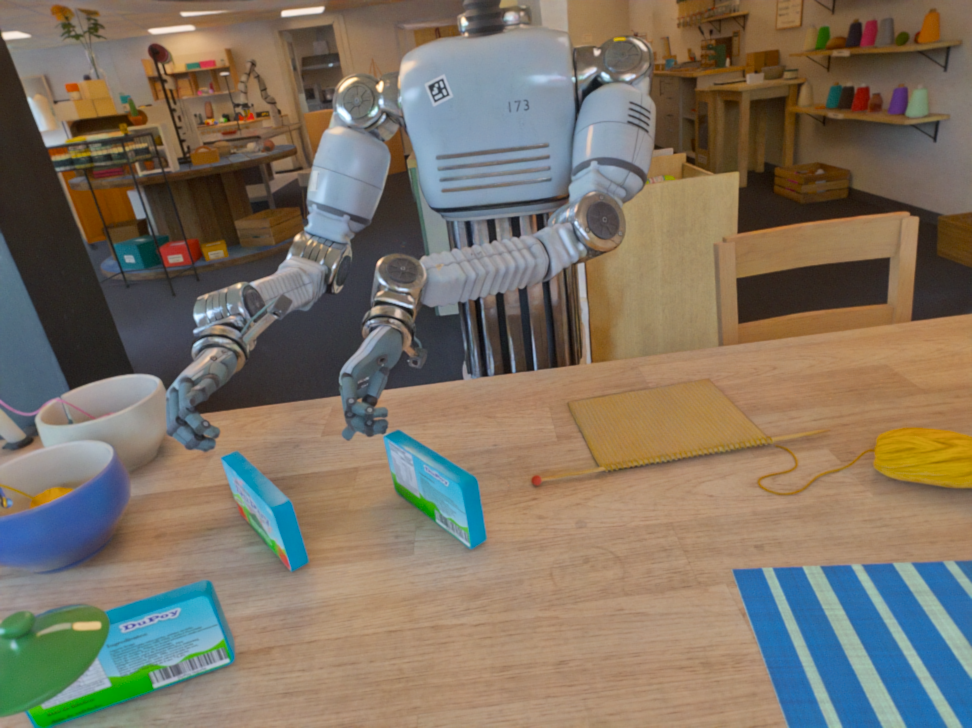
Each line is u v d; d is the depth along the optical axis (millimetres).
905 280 1261
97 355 2228
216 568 676
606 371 982
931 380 844
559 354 1245
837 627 516
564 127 1058
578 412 871
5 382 2046
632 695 485
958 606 521
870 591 545
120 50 10235
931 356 902
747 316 3040
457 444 841
